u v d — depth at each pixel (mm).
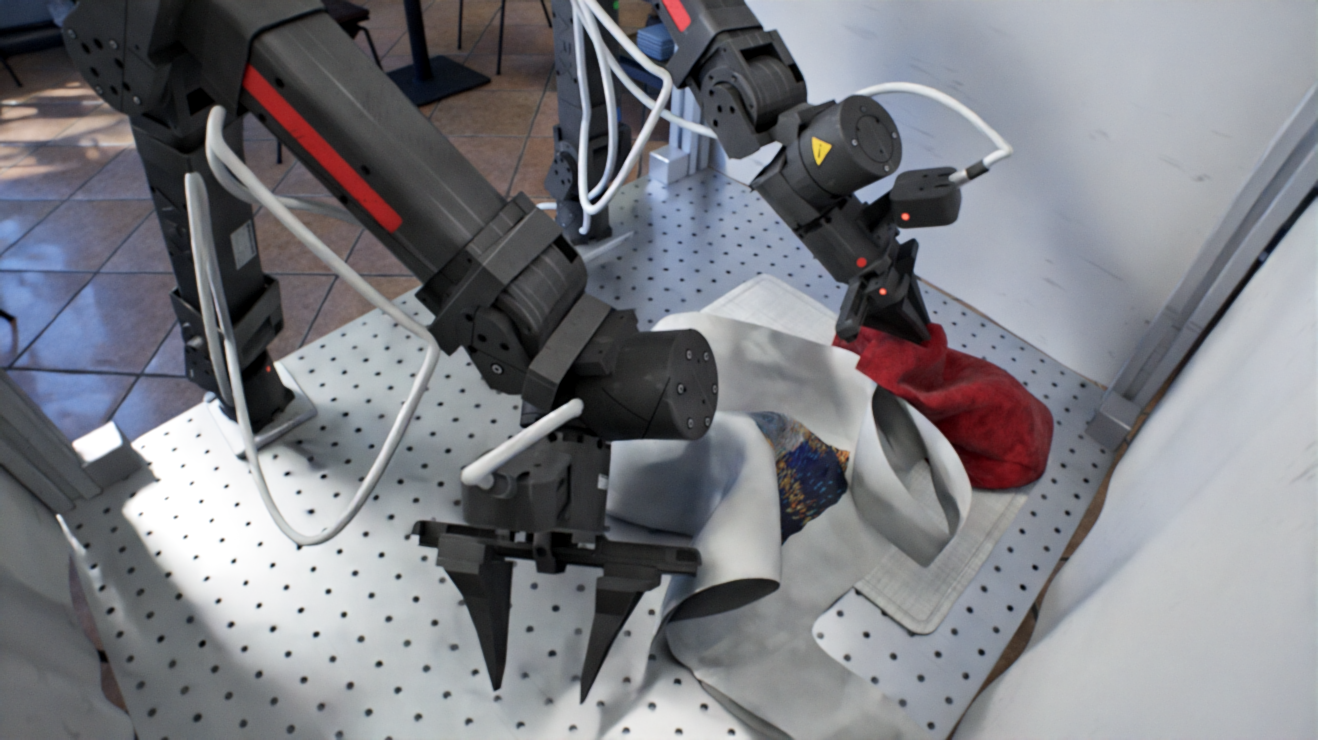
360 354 684
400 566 523
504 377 379
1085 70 555
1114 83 541
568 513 382
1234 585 193
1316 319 283
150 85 313
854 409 636
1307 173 438
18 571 425
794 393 630
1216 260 518
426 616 496
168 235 432
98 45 308
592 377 384
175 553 514
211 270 422
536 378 367
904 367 562
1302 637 137
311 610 491
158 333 1834
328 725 433
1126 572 310
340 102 315
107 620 469
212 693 440
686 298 762
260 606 496
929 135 707
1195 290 536
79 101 2970
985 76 629
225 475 572
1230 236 494
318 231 2198
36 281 1986
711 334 606
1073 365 705
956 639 495
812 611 508
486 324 353
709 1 493
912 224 488
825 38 735
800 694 437
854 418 635
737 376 606
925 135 710
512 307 349
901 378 566
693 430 379
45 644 395
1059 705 284
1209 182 523
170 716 426
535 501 313
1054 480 606
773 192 514
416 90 2931
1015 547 553
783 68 507
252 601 492
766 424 479
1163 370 590
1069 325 687
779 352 620
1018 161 648
